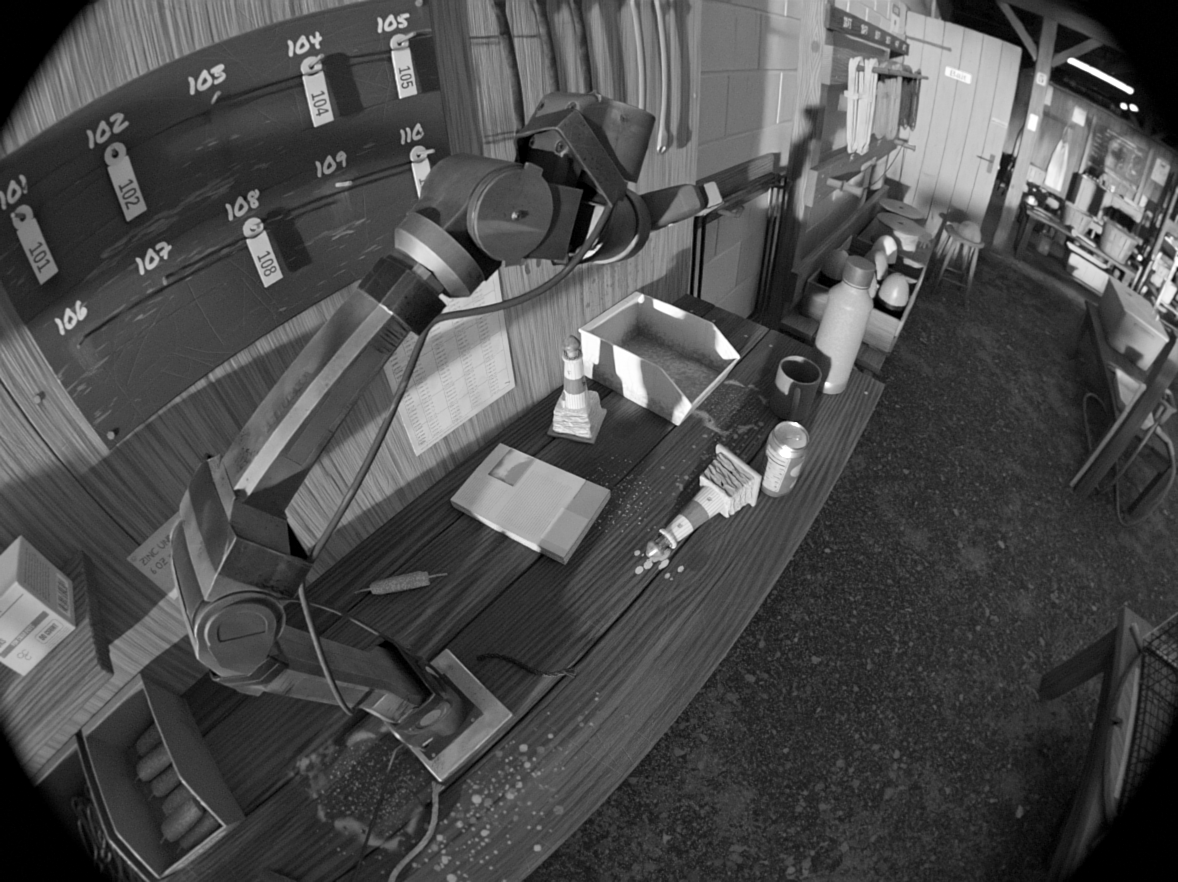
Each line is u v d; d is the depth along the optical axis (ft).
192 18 0.762
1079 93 16.872
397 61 1.345
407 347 2.135
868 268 2.467
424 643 2.067
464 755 1.661
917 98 6.722
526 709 1.860
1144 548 4.484
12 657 0.707
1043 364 7.838
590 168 0.830
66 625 0.896
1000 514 5.499
